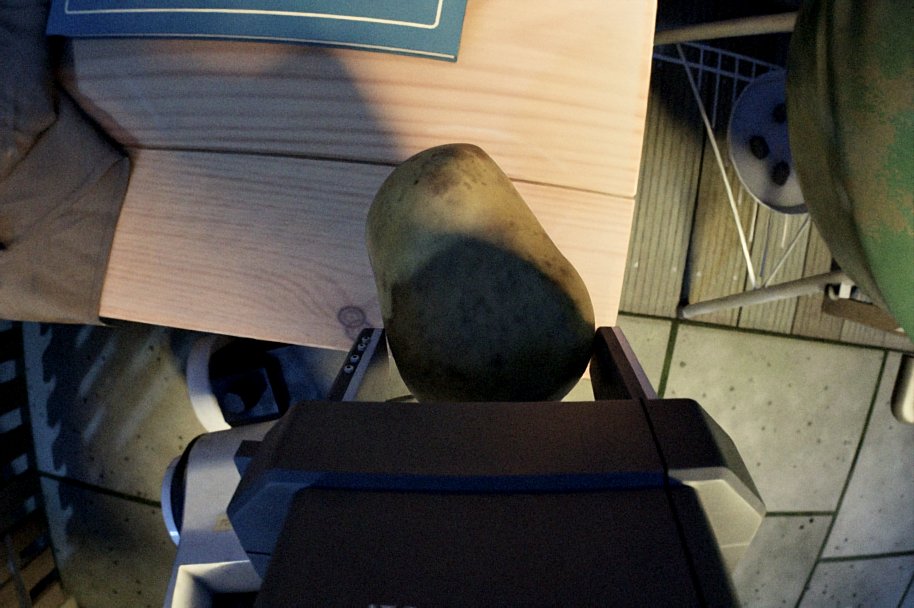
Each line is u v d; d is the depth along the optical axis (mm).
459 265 149
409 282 154
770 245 994
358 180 271
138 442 1068
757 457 1085
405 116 265
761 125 690
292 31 242
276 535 105
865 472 1102
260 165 269
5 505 921
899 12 226
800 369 1046
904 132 244
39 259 275
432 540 85
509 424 107
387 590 76
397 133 267
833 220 358
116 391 1045
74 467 1083
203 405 840
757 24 501
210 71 258
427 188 151
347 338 287
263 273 280
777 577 1156
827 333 1032
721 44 916
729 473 93
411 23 242
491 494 94
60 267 276
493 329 146
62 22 236
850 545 1146
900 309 302
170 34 249
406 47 245
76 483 1093
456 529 87
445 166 153
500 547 83
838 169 317
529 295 145
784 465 1091
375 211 164
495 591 76
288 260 279
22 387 984
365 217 275
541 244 153
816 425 1073
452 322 148
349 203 273
